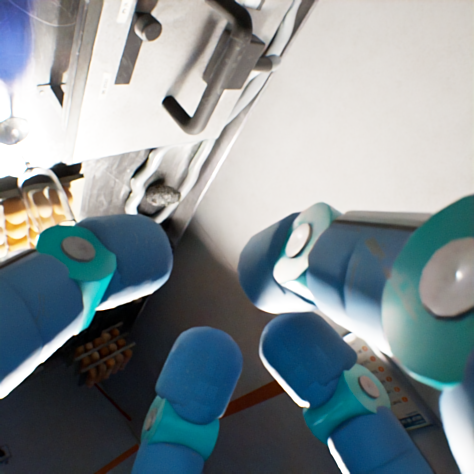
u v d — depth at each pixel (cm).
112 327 159.9
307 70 72.0
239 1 41.5
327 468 108.3
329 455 105.5
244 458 147.8
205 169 93.1
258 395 122.6
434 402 73.2
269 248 5.5
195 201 100.3
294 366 6.8
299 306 5.4
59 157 59.2
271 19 48.0
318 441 107.2
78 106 41.2
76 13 39.8
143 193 83.6
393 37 57.4
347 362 6.6
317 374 6.5
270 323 7.5
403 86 59.3
